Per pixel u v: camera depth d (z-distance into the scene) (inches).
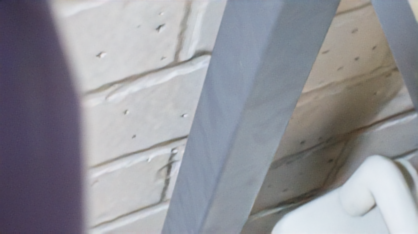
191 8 21.07
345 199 26.32
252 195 23.11
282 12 16.73
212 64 20.27
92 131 23.45
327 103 28.56
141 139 24.97
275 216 34.51
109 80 21.91
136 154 25.53
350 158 33.27
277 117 20.16
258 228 34.71
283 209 34.30
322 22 17.69
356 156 33.39
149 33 21.11
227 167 21.06
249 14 17.83
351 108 29.72
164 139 25.57
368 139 32.60
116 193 26.90
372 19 25.48
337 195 26.81
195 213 23.44
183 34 21.78
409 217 24.09
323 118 29.33
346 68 27.21
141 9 20.22
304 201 34.65
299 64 18.65
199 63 23.17
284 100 19.64
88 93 21.94
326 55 25.96
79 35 19.93
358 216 26.54
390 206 24.30
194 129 22.26
